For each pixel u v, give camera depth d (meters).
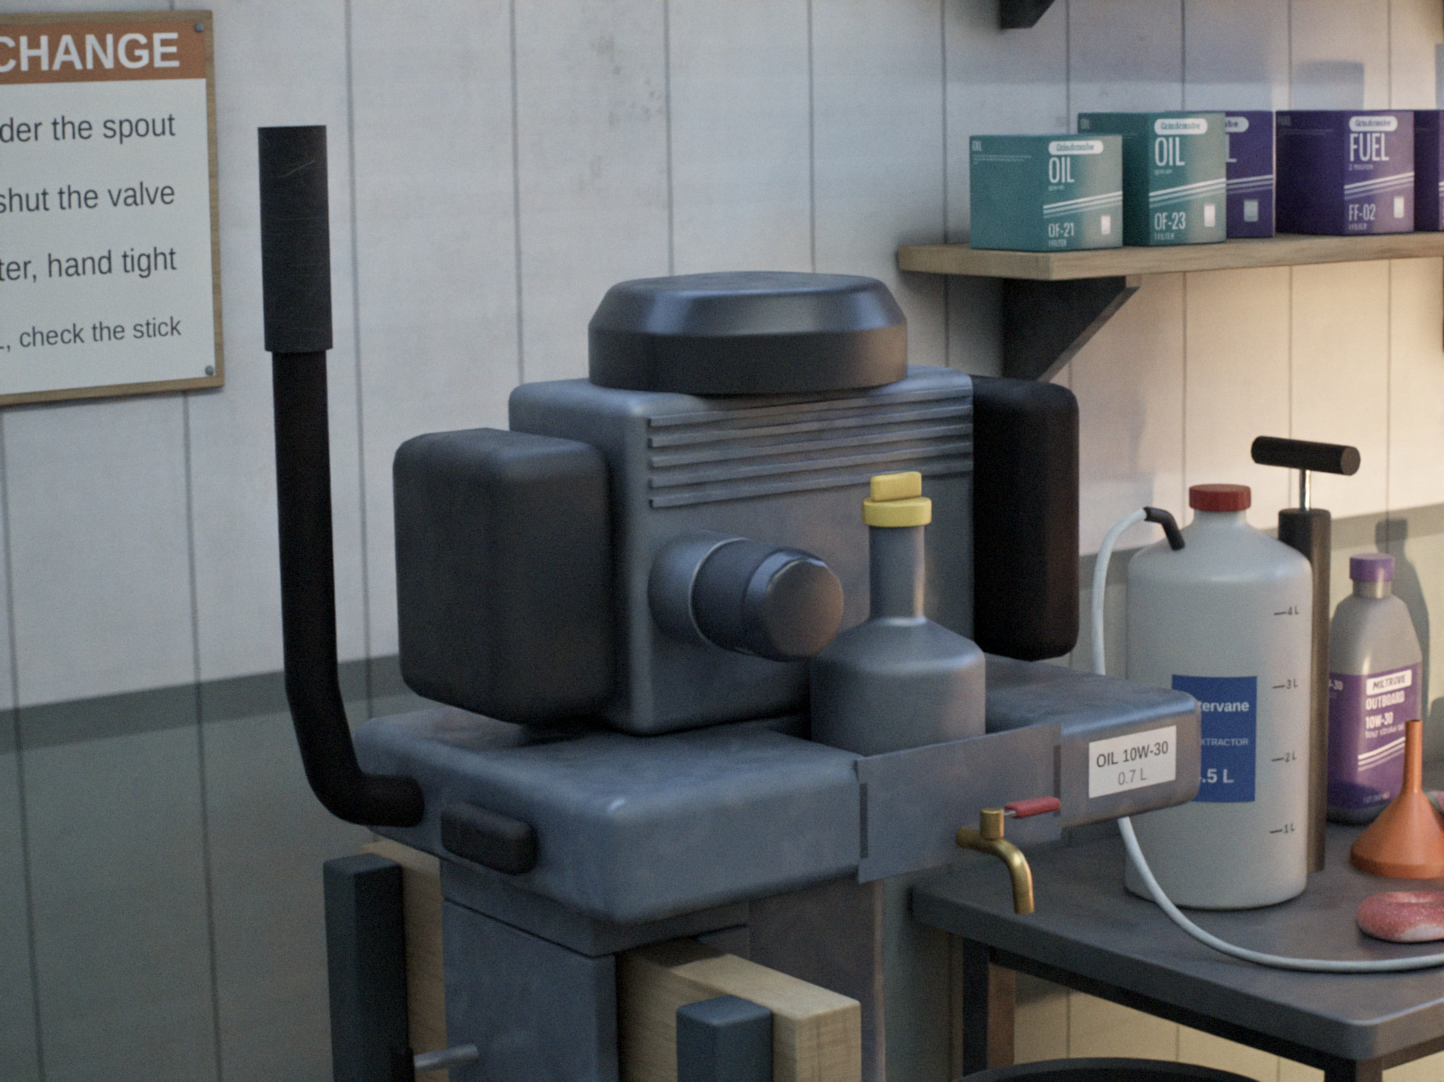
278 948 2.076
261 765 2.053
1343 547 2.691
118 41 1.921
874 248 2.326
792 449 1.800
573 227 2.158
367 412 2.073
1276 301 2.604
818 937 1.840
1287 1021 2.067
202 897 2.035
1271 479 2.624
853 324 1.774
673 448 1.752
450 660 1.762
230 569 2.022
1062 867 2.447
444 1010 1.895
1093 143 2.225
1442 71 2.707
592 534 1.737
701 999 1.655
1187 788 1.871
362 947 1.907
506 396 2.140
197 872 2.031
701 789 1.649
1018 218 2.224
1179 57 2.502
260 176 1.689
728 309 1.758
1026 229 2.218
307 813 2.078
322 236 1.691
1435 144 2.463
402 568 1.798
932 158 2.352
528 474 1.708
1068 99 2.431
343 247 2.047
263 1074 2.079
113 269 1.938
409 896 1.917
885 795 1.721
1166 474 2.544
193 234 1.970
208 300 1.982
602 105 2.161
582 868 1.639
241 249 2.000
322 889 2.092
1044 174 2.197
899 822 1.729
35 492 1.930
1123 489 2.516
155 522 1.984
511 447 1.720
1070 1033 2.550
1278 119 2.456
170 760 2.010
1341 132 2.395
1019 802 1.751
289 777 2.067
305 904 2.085
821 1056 1.595
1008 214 2.232
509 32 2.107
